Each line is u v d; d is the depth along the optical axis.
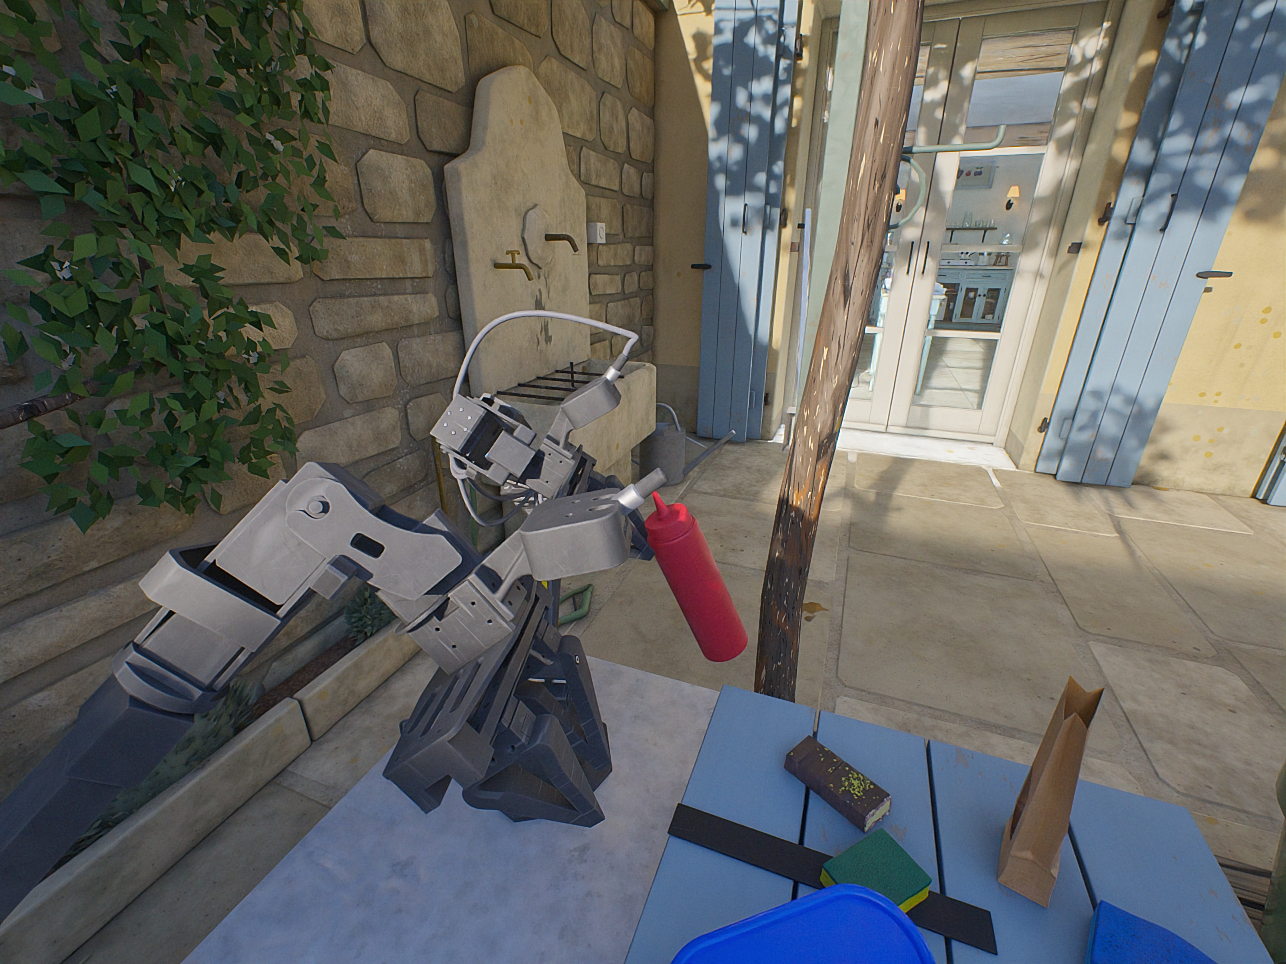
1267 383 2.498
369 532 0.251
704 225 3.108
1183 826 0.580
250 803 1.166
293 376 1.276
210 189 0.994
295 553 0.247
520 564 0.262
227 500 1.178
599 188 2.540
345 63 1.301
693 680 1.507
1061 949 0.477
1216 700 1.450
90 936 0.933
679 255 3.215
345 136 1.327
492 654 0.263
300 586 0.248
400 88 1.453
